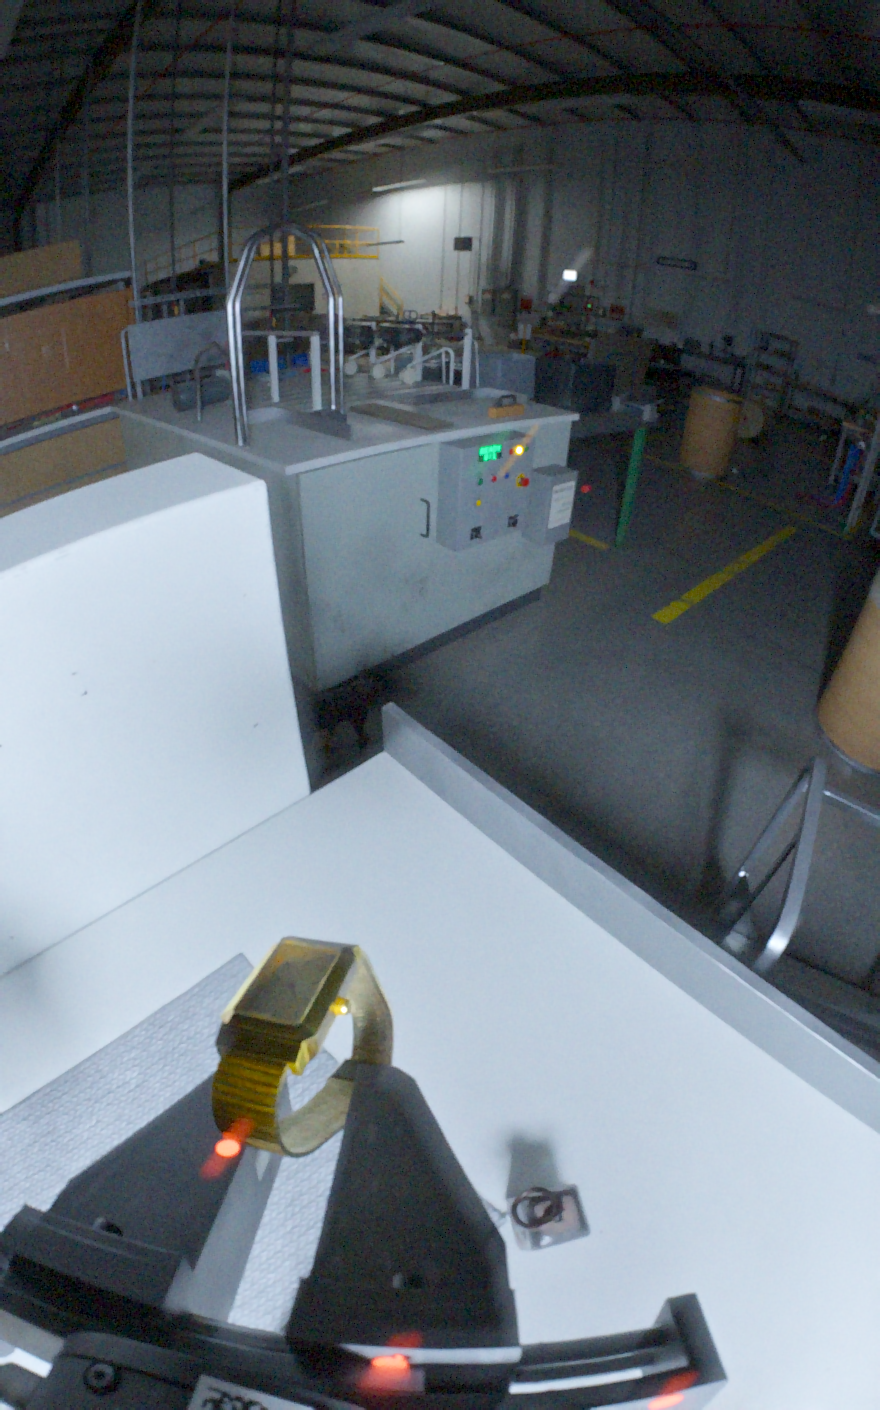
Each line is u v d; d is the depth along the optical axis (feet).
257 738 1.817
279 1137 0.286
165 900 1.737
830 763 7.034
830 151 20.682
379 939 1.698
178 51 15.520
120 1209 0.236
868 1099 1.108
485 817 1.970
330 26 16.418
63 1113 1.131
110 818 1.531
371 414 6.978
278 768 1.956
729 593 10.690
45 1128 1.082
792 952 4.910
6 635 1.073
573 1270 0.951
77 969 1.498
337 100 29.146
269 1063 0.310
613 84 21.421
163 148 34.236
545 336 29.821
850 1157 1.070
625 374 23.995
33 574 1.060
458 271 49.423
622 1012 1.520
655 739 7.309
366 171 49.159
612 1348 0.167
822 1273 0.812
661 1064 1.387
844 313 27.709
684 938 1.468
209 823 1.842
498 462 6.775
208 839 1.874
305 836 1.985
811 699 8.144
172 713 1.531
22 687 1.159
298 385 9.187
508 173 39.127
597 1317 0.841
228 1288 0.232
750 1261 0.898
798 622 10.036
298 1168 1.139
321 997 0.354
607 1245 0.997
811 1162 1.089
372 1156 0.322
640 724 7.526
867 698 6.492
